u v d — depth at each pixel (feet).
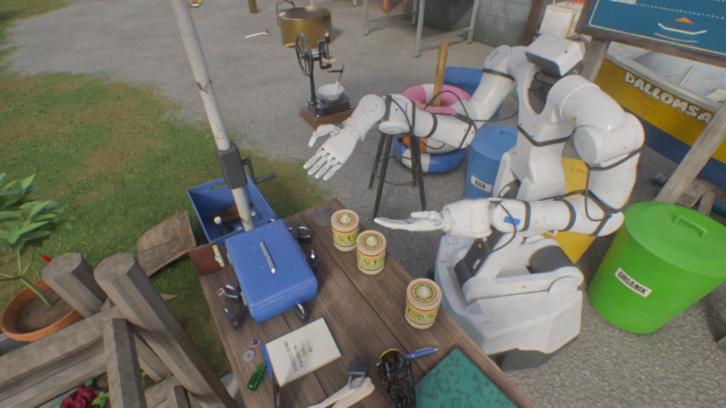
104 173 9.278
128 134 10.861
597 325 5.712
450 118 3.721
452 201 8.142
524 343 4.650
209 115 3.219
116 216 7.968
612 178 2.754
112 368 2.302
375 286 2.952
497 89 3.714
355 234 3.150
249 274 2.739
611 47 6.343
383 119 3.194
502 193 4.136
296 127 10.997
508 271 5.215
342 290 2.929
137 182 8.944
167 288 6.431
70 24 21.523
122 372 2.276
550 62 2.845
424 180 8.776
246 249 2.939
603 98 2.588
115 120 11.600
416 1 19.044
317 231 3.462
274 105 12.239
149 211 8.078
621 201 2.908
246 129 10.960
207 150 10.057
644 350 5.383
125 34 19.562
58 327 3.172
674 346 5.422
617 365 5.218
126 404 2.131
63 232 7.604
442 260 5.414
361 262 2.972
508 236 4.152
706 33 4.490
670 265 4.526
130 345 2.454
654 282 4.829
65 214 8.054
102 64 15.833
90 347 3.613
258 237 3.043
